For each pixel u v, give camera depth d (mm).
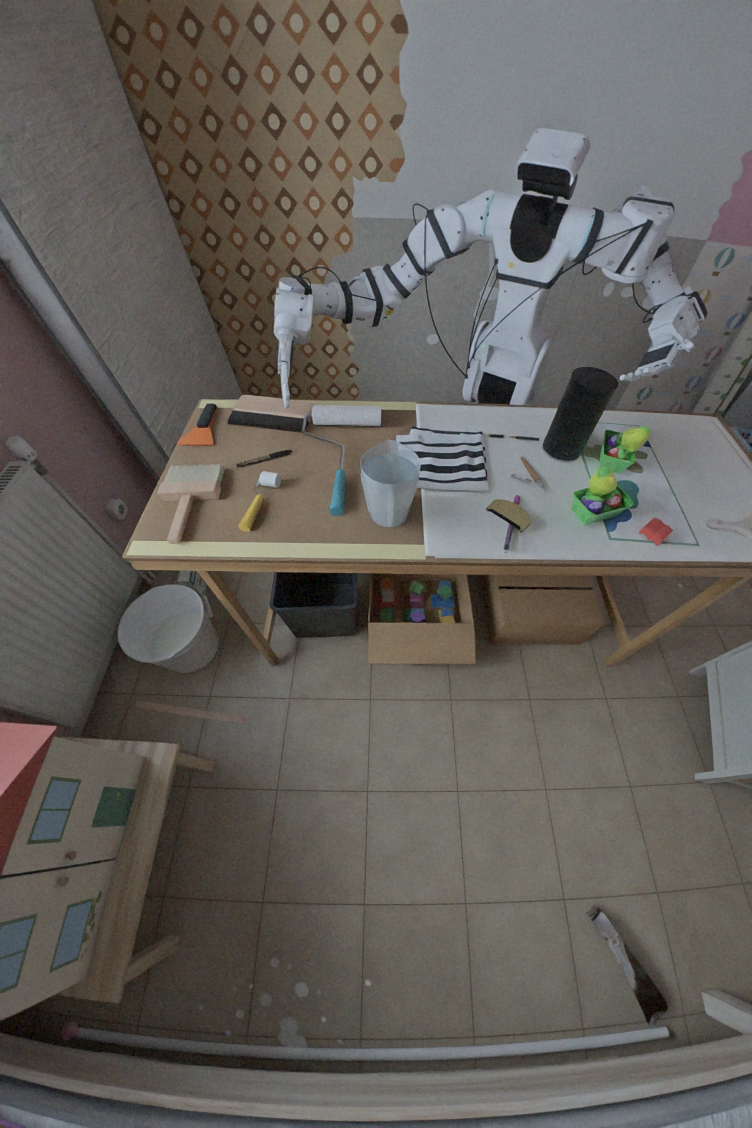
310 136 1311
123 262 1204
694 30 1031
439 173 1404
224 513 821
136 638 1300
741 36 1022
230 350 2002
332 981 939
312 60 1144
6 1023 833
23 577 983
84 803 745
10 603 944
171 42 1087
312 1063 841
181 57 1120
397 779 1227
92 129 1030
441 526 811
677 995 912
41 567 1044
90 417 1319
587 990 927
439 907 1037
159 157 1343
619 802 1192
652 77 1145
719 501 874
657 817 1166
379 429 994
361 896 1049
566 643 1496
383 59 1144
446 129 1295
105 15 1013
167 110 1233
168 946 921
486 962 966
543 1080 651
